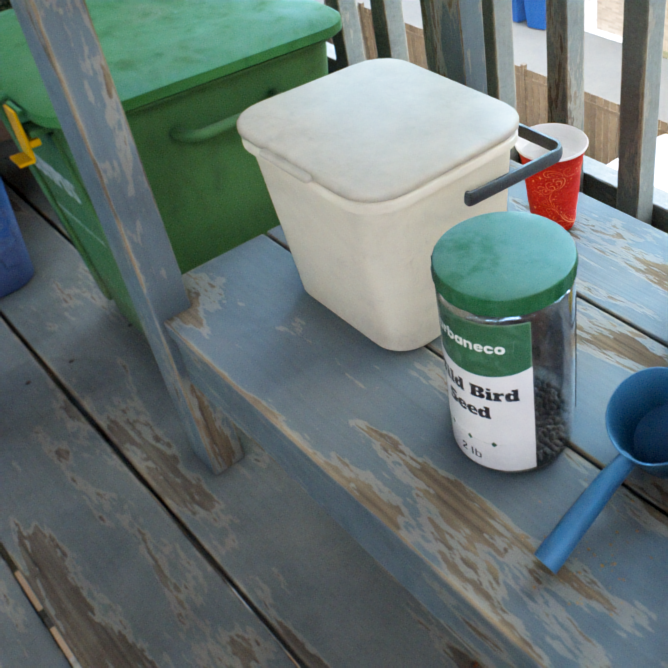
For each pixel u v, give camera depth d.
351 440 0.692
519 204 0.982
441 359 0.770
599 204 0.981
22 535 0.885
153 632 0.797
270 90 0.957
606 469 0.613
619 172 1.058
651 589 0.582
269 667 0.770
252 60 0.904
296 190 0.726
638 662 0.540
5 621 0.807
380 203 0.654
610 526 0.624
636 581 0.587
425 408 0.721
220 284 0.861
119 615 0.812
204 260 0.994
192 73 0.859
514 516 0.631
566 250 0.598
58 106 0.699
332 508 0.716
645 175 1.048
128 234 0.752
